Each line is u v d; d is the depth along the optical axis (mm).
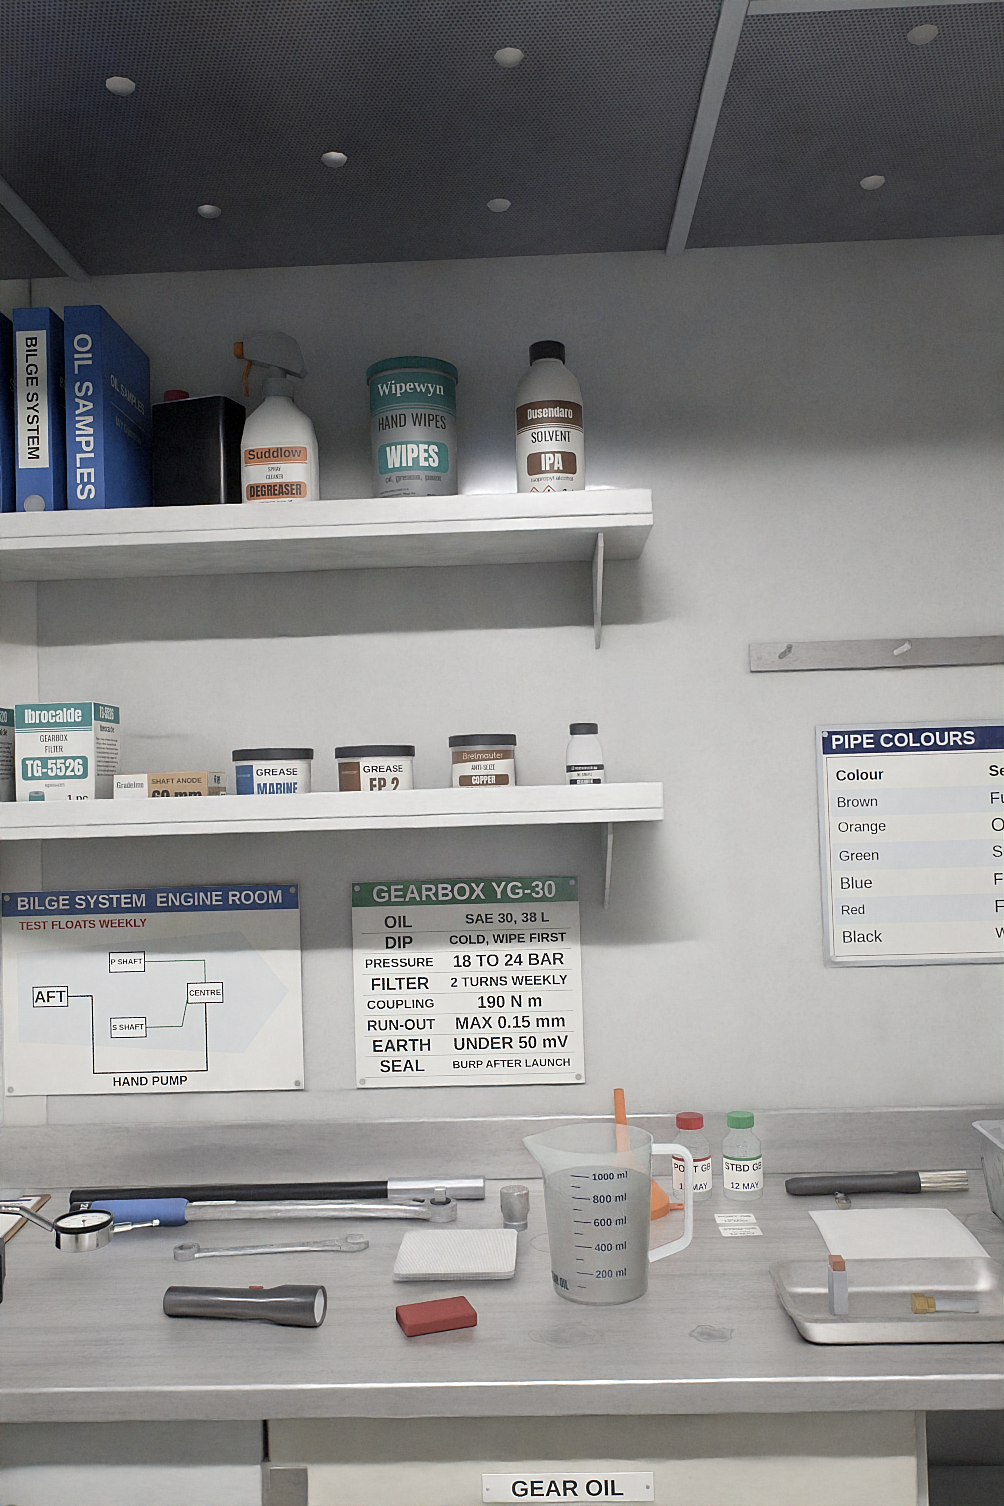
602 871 1672
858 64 1276
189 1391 1103
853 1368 1099
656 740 1686
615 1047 1676
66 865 1710
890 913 1664
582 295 1707
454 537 1508
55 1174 1681
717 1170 1650
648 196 1549
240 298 1724
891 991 1665
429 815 1471
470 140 1402
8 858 1710
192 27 1180
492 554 1625
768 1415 1109
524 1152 1659
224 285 1725
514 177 1490
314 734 1703
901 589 1680
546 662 1694
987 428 1682
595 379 1703
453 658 1699
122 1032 1694
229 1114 1692
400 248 1675
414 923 1684
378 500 1483
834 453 1688
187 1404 1103
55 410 1535
